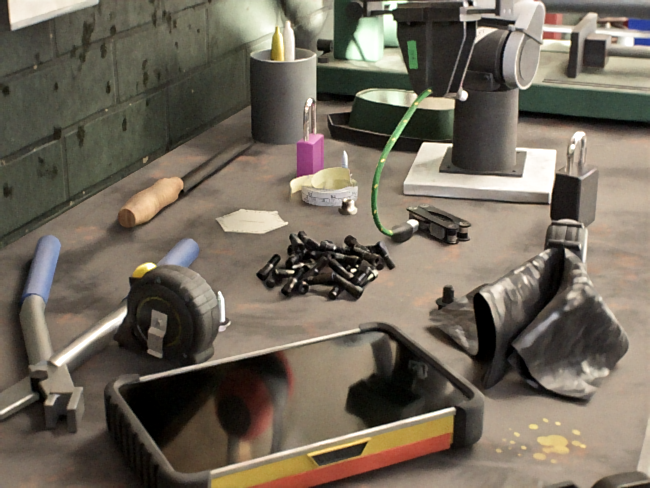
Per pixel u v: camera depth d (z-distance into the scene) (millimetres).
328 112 1608
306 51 1493
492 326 914
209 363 842
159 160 1409
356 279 1046
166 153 1458
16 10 1060
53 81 1212
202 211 1244
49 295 1044
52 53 1204
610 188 1312
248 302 1030
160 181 1251
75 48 1242
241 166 1387
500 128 1294
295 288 1058
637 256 1127
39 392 863
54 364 882
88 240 1167
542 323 872
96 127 1300
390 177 1349
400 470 781
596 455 798
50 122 1216
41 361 883
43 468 784
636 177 1348
